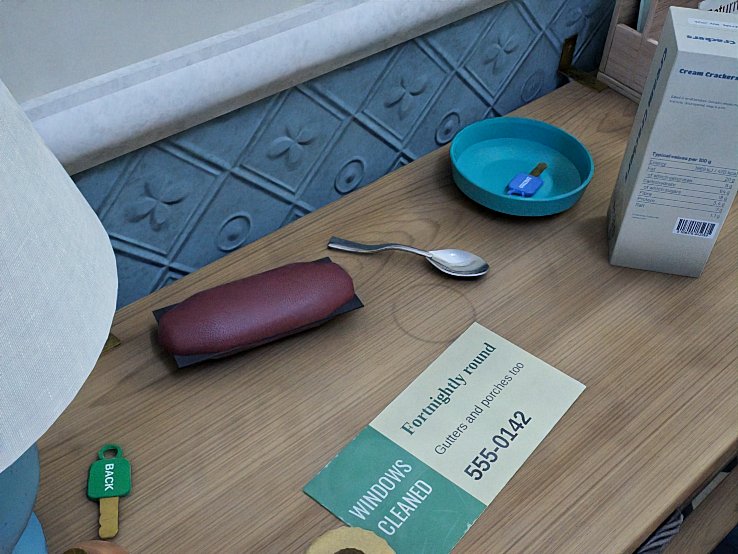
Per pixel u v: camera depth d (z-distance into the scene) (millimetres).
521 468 583
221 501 553
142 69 585
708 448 603
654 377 648
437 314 685
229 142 690
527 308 695
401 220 767
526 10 871
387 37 720
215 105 632
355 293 697
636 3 914
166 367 631
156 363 633
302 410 609
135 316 666
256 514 547
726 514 1295
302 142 749
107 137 580
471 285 711
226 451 581
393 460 581
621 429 611
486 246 748
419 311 686
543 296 706
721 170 658
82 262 347
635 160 691
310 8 663
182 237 712
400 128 834
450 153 787
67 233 341
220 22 621
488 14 832
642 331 683
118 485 552
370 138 811
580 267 734
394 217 770
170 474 565
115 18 562
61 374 326
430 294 701
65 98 557
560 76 987
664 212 692
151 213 674
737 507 1305
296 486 564
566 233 766
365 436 594
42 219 324
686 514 1491
